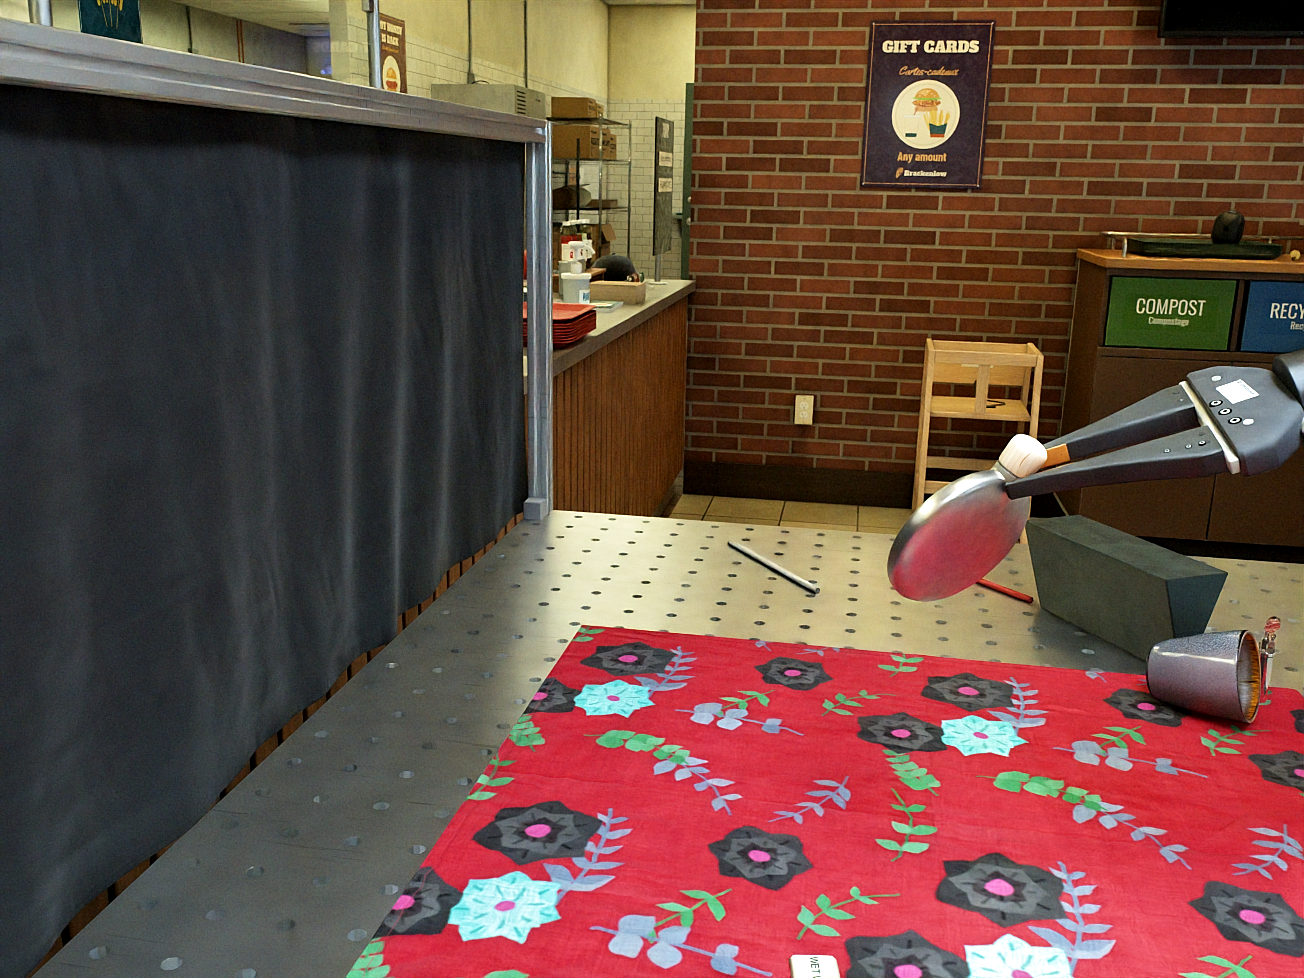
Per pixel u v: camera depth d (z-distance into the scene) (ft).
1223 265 12.791
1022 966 2.424
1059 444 2.642
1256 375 2.530
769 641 4.111
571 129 30.506
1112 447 2.624
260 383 3.114
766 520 15.307
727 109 15.131
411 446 4.280
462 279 4.675
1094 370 13.415
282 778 3.126
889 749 3.343
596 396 10.540
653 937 2.495
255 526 3.151
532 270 5.319
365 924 2.525
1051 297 14.983
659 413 14.024
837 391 15.778
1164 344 13.159
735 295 15.706
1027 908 2.619
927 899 2.644
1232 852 2.856
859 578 4.793
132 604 2.653
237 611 3.059
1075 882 2.720
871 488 15.996
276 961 2.401
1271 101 13.979
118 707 2.637
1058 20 14.178
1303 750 3.383
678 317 14.971
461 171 4.538
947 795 3.096
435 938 2.478
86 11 4.748
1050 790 3.133
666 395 14.429
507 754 3.272
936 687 3.759
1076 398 14.380
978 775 3.205
